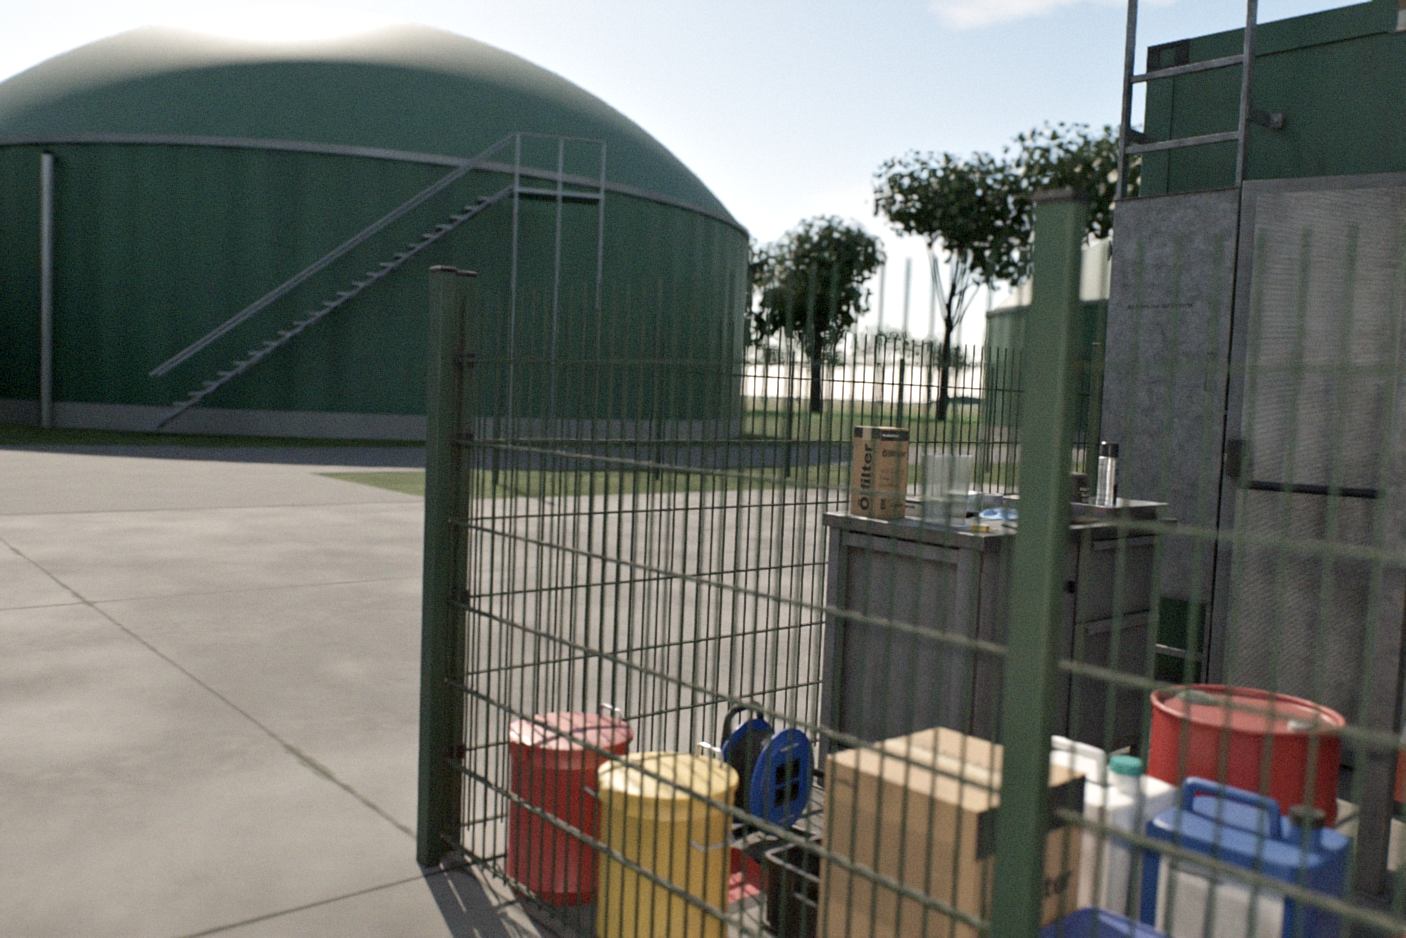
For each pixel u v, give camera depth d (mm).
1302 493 3886
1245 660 4095
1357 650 3891
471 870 2835
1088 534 1490
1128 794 2214
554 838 2474
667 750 3853
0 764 3426
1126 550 3626
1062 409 1470
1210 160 4475
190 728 3862
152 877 2710
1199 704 2543
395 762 3613
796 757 3057
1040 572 1491
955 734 2237
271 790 3320
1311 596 3967
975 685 3155
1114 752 4027
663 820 2349
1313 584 3963
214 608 5846
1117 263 4526
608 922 2423
